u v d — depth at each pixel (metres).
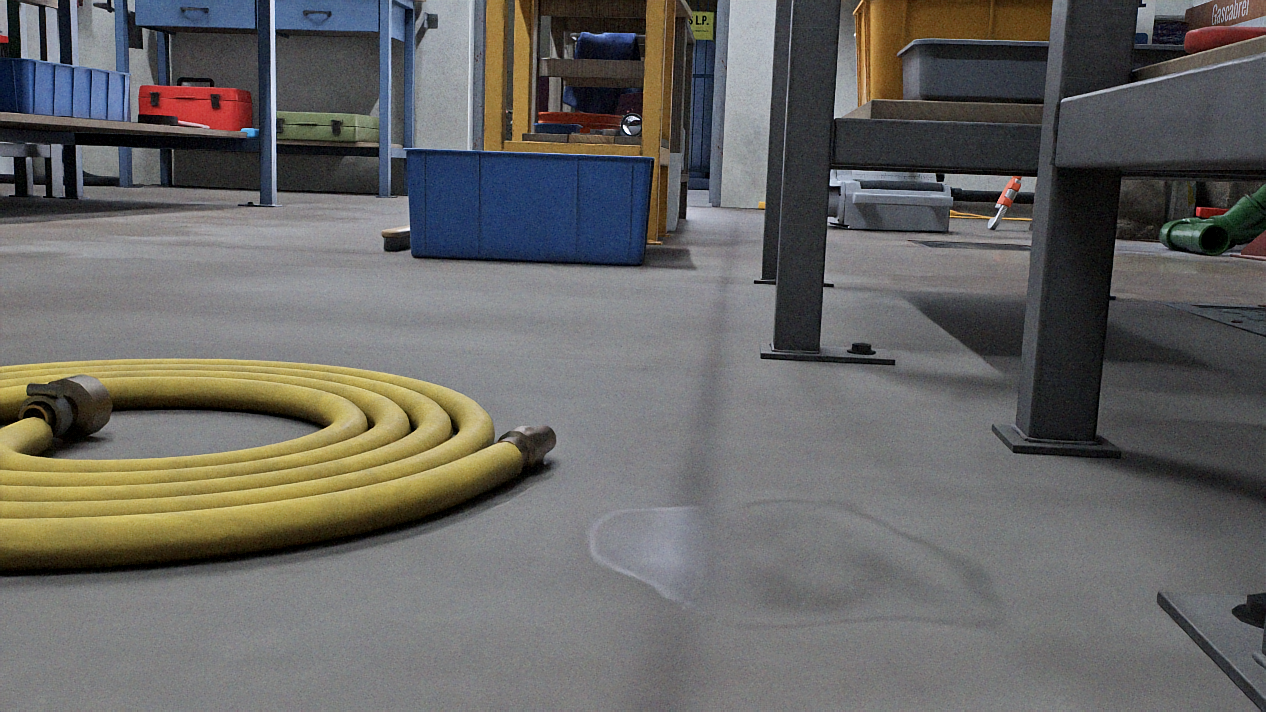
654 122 2.431
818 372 0.942
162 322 1.084
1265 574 0.485
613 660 0.377
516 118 2.755
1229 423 0.797
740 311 1.336
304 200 4.219
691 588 0.444
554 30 3.165
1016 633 0.412
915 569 0.475
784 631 0.406
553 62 2.869
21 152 3.484
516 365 0.923
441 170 1.874
